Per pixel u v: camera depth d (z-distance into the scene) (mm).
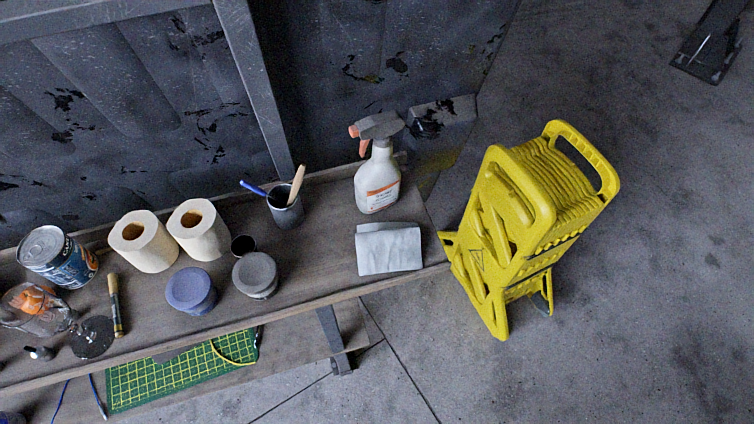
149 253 775
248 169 925
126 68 559
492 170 1175
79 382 1176
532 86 2357
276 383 1532
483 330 1631
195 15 515
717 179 2011
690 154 2094
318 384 1530
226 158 855
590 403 1488
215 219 786
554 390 1513
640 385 1518
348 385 1528
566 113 2245
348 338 1242
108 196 847
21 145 632
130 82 584
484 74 846
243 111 723
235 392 1515
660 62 2471
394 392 1514
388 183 825
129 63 552
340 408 1487
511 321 1649
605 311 1667
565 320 1649
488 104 2281
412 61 738
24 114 577
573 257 1794
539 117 2229
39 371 732
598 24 2667
